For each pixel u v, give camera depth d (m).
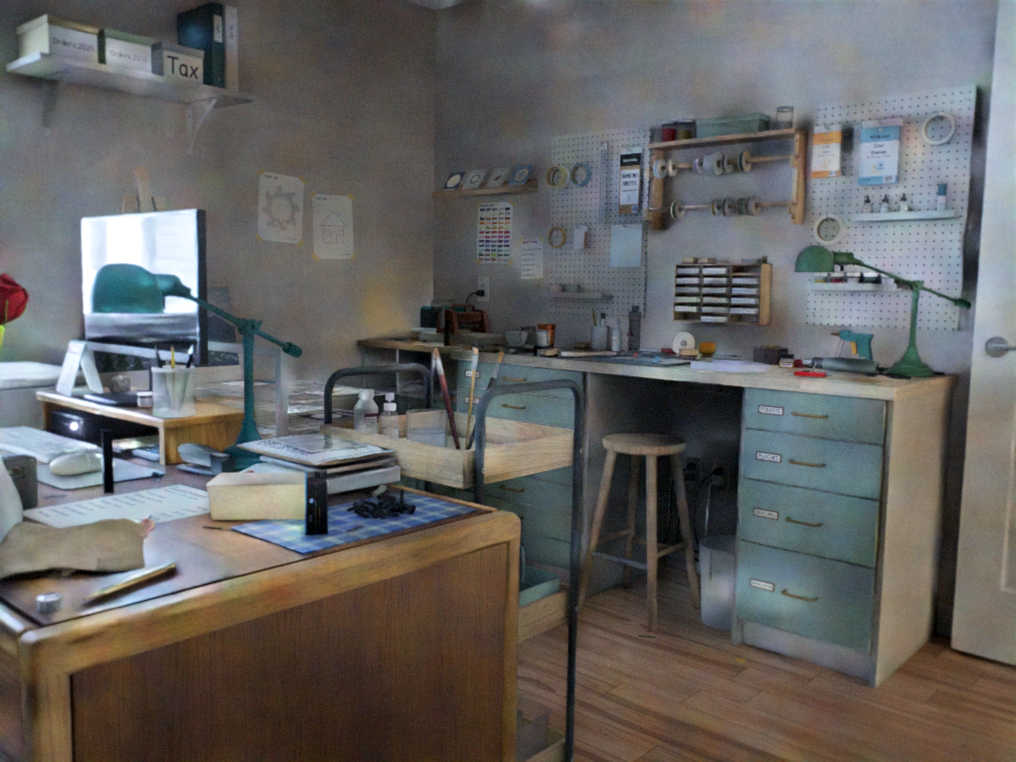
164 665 1.010
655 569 2.921
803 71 3.136
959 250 2.820
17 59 2.943
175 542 1.256
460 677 1.387
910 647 2.740
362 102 4.017
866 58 2.992
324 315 3.959
